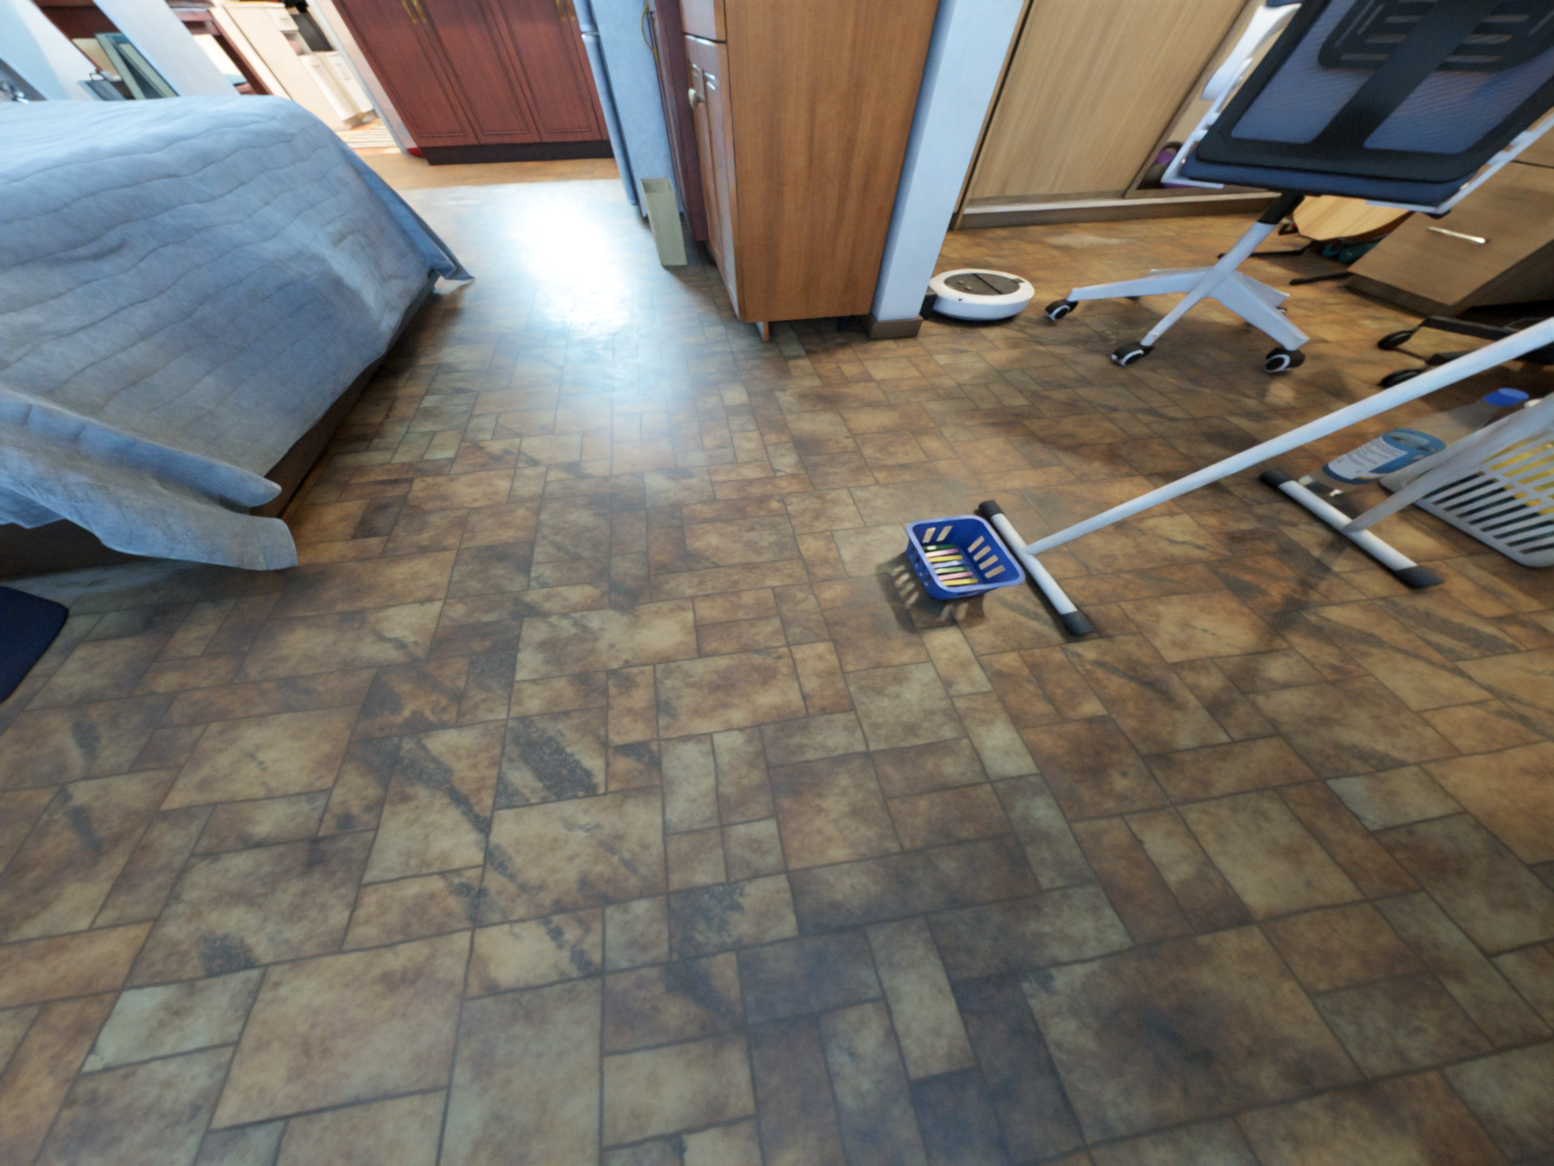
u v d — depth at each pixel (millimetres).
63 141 719
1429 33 669
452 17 2303
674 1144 369
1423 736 568
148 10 1244
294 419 838
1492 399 647
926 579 730
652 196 1453
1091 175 1798
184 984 433
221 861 496
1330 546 769
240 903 472
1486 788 530
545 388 1122
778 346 1252
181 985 432
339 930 457
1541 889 469
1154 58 1492
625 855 496
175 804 532
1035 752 560
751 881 480
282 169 962
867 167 912
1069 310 1315
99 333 597
